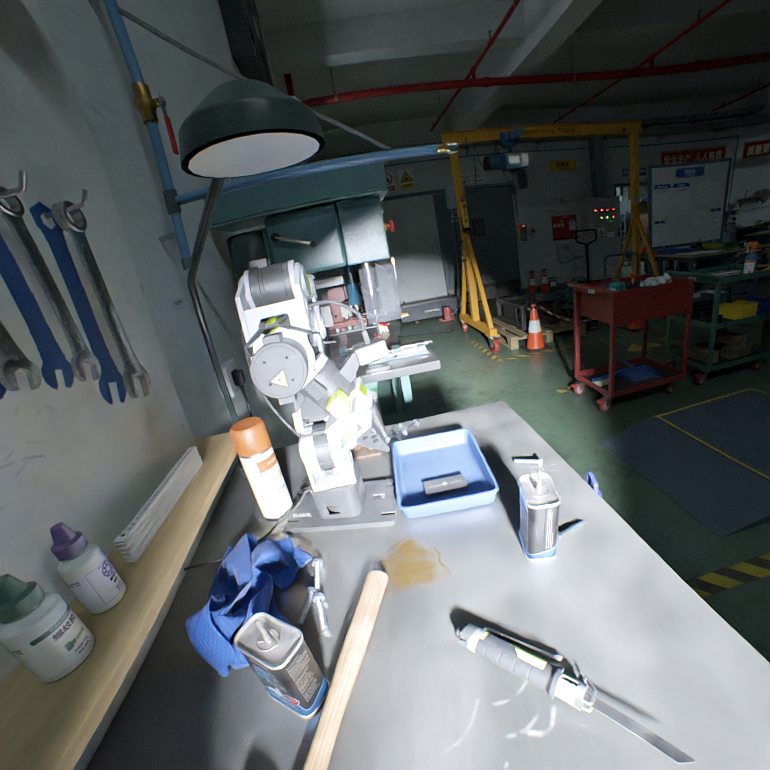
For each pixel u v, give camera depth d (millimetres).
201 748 324
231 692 372
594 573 449
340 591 503
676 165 4148
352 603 480
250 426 625
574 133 3898
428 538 580
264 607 441
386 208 6551
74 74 507
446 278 7073
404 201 6547
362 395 491
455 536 573
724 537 1295
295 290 435
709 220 4474
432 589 483
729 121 6476
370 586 476
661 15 3271
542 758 279
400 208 6583
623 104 6292
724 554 1228
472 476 713
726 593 1095
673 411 2139
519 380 3252
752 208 7404
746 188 7242
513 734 299
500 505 622
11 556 288
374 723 327
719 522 1353
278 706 353
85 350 382
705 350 2579
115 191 567
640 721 290
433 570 514
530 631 394
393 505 659
